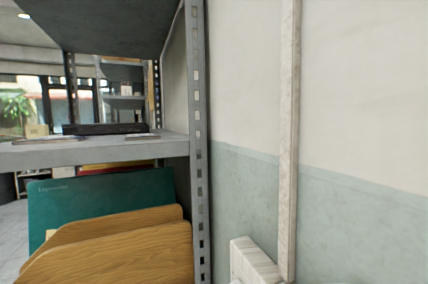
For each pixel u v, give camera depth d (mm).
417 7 102
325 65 153
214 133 384
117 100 1989
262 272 213
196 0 358
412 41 105
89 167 870
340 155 147
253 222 268
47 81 4894
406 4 107
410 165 109
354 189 138
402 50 109
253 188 263
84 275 377
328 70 151
